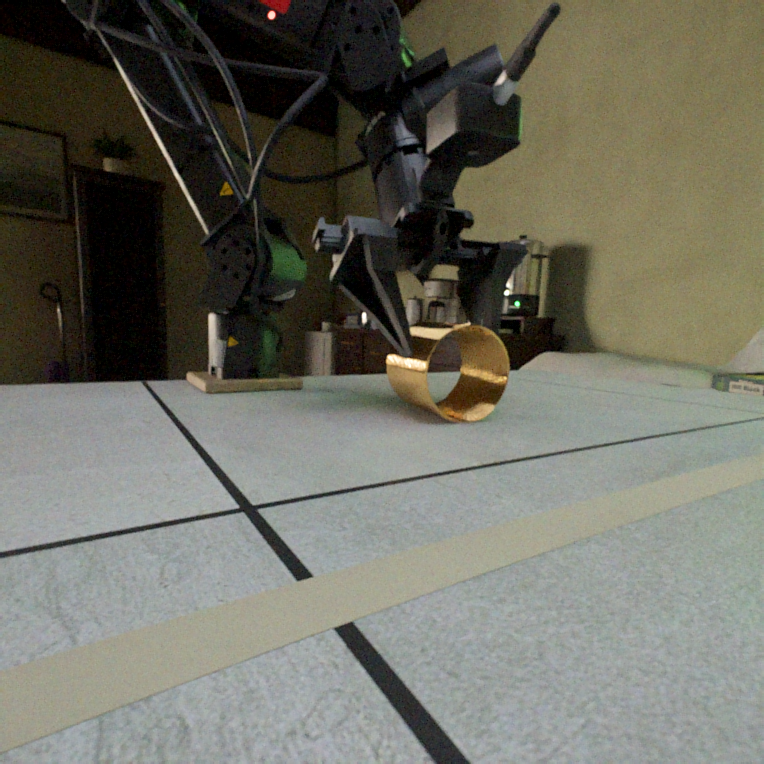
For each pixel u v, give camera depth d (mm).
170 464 196
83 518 141
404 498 165
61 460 197
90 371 3180
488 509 158
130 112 3508
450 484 182
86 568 113
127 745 67
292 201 4274
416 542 132
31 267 3297
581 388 518
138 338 3316
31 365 3364
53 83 3250
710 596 111
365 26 337
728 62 1858
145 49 410
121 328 3251
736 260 1853
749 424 334
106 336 3213
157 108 397
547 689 80
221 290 398
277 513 149
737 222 1846
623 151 2199
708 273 1932
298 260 433
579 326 2417
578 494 176
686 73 1978
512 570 118
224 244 392
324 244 306
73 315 3462
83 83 3338
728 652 92
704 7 1921
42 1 3172
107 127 3442
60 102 3281
